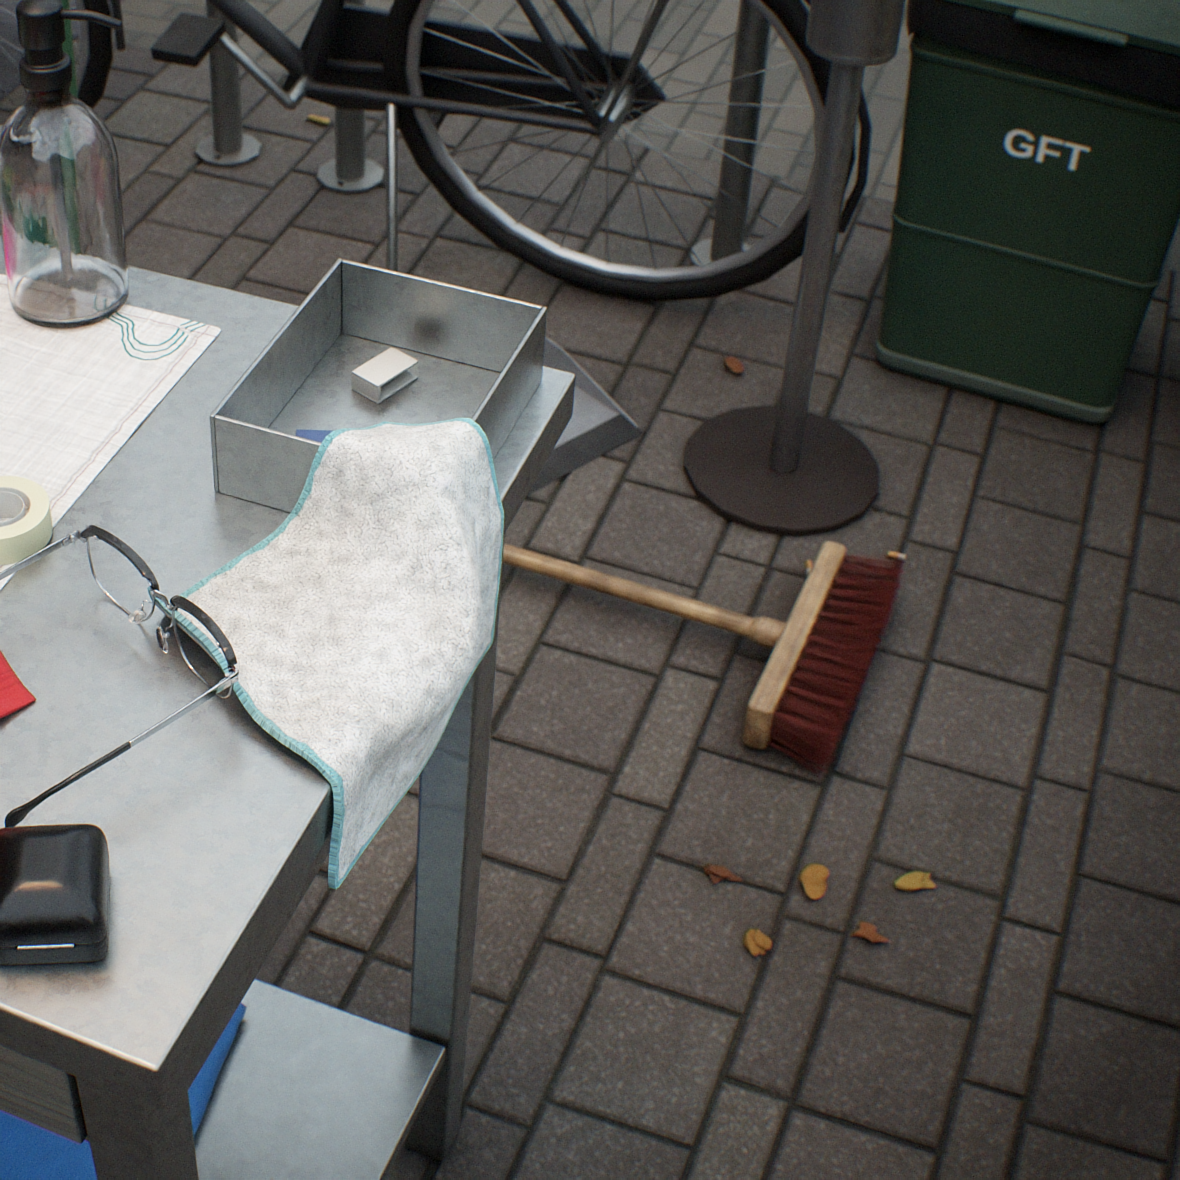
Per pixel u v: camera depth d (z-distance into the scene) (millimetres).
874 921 1875
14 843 832
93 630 994
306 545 1033
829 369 2609
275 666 966
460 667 985
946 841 1953
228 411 1062
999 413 2531
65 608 1008
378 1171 1458
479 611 1001
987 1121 1685
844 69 2037
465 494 1017
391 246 2659
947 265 2446
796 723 2006
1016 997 1792
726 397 2562
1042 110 2237
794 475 2410
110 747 930
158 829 889
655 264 2820
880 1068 1738
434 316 1158
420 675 966
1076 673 2137
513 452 1102
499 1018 1806
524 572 2300
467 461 1017
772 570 2298
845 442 2461
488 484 1042
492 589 1084
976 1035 1763
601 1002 1815
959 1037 1759
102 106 3240
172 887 862
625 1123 1709
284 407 1140
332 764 910
